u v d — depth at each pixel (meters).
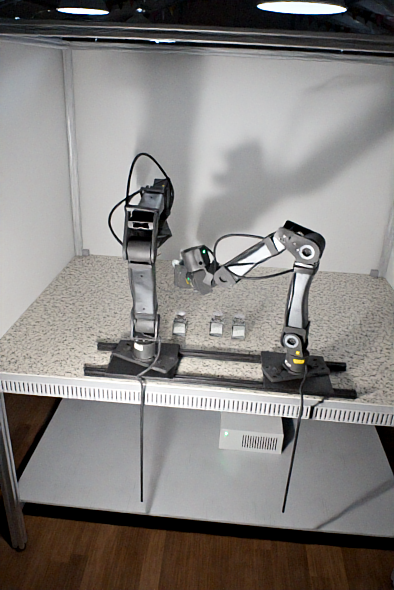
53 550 1.738
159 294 1.884
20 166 1.576
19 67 1.505
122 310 1.745
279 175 2.028
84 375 1.363
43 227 1.816
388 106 1.882
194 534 1.832
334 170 2.002
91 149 2.042
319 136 1.950
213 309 1.787
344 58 1.802
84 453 1.872
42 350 1.477
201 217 2.131
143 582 1.646
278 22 12.710
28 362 1.415
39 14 9.142
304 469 1.853
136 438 1.961
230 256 2.199
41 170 1.755
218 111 1.939
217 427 2.045
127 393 1.327
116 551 1.750
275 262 2.195
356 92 1.870
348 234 2.114
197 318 1.716
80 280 1.970
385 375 1.444
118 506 1.654
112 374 1.336
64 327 1.612
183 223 2.149
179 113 1.953
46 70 1.723
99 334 1.581
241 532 1.850
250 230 2.139
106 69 1.903
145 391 1.319
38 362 1.417
